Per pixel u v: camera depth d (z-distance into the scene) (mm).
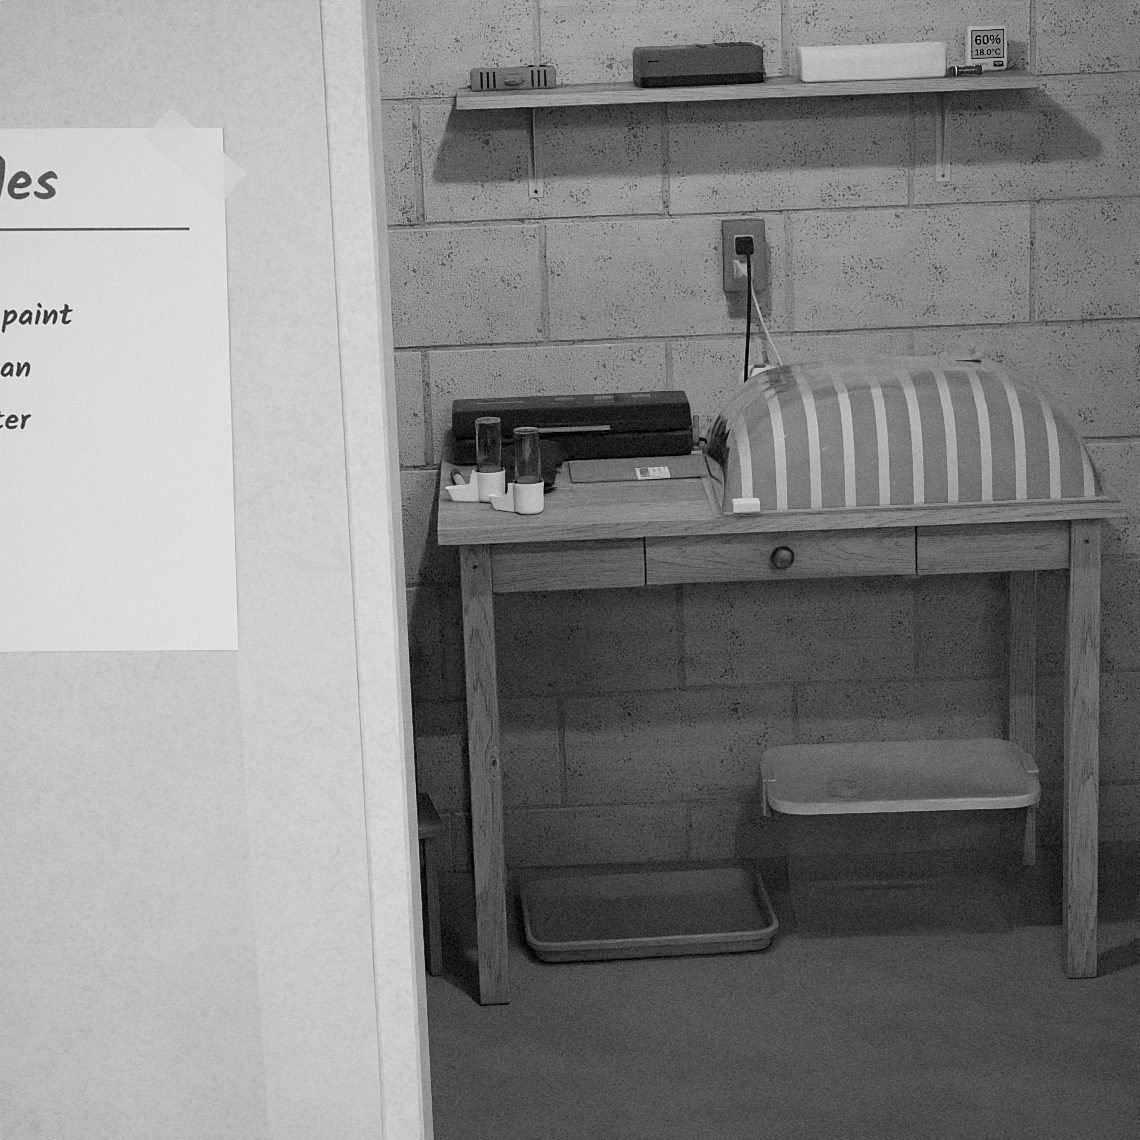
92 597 1305
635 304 4633
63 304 1272
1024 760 4547
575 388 4663
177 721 1323
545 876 4835
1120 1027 4139
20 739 1322
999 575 4762
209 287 1272
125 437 1288
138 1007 1357
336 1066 1367
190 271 1270
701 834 4858
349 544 1304
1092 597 4172
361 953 1353
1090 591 4170
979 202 4612
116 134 1254
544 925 4602
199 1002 1357
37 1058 1361
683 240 4609
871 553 4156
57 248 1266
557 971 4422
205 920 1347
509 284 4617
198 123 1256
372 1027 1363
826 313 4645
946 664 4797
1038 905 4622
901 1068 4028
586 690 4788
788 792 4464
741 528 4099
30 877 1339
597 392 4666
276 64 1251
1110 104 4577
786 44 4542
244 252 1270
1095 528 4147
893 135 4577
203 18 1245
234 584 1306
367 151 1261
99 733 1323
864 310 4645
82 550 1300
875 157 4585
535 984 4374
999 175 4599
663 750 4818
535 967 4441
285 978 1355
